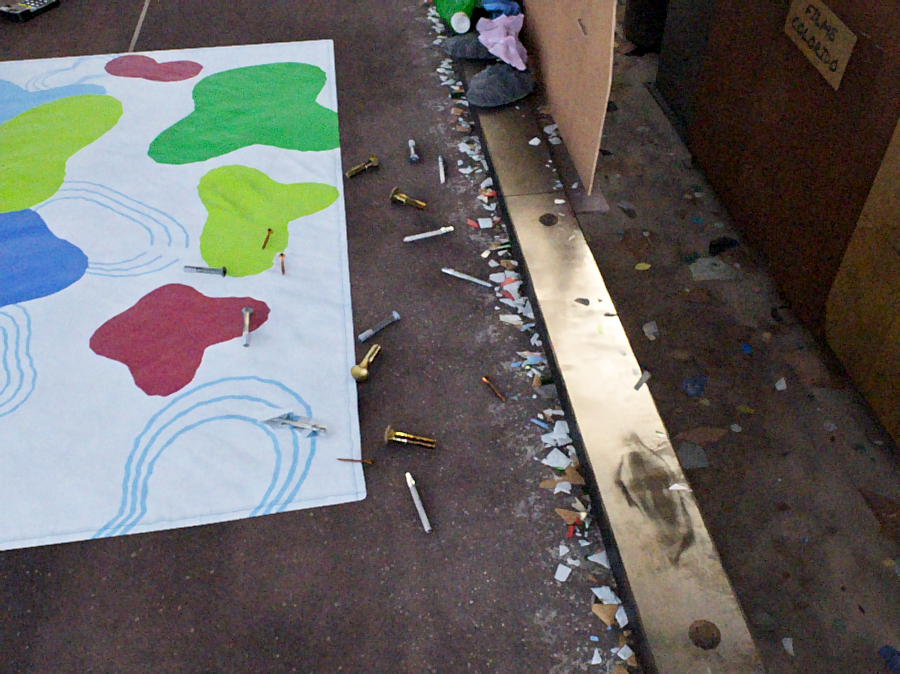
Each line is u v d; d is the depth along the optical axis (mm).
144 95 1441
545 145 1235
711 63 2525
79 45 1597
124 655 704
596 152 1111
